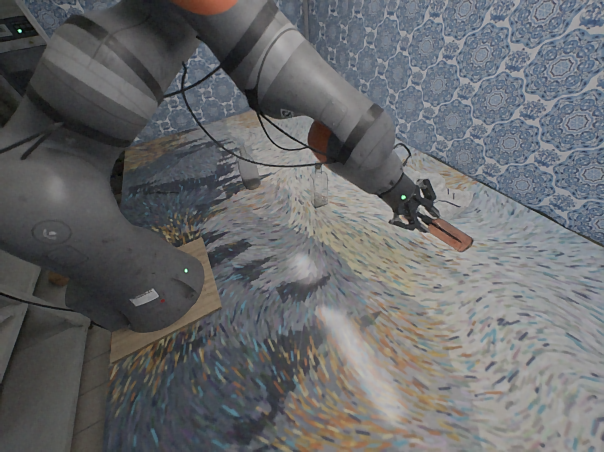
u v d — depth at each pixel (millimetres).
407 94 939
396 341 499
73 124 311
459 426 399
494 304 531
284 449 401
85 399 1249
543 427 387
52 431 1105
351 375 466
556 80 558
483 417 403
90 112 307
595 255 587
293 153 1083
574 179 605
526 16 559
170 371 504
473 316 518
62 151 350
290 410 437
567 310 506
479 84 706
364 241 692
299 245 706
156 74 343
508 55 617
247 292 616
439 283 579
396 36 881
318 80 336
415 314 534
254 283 632
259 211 830
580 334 473
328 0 1114
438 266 611
